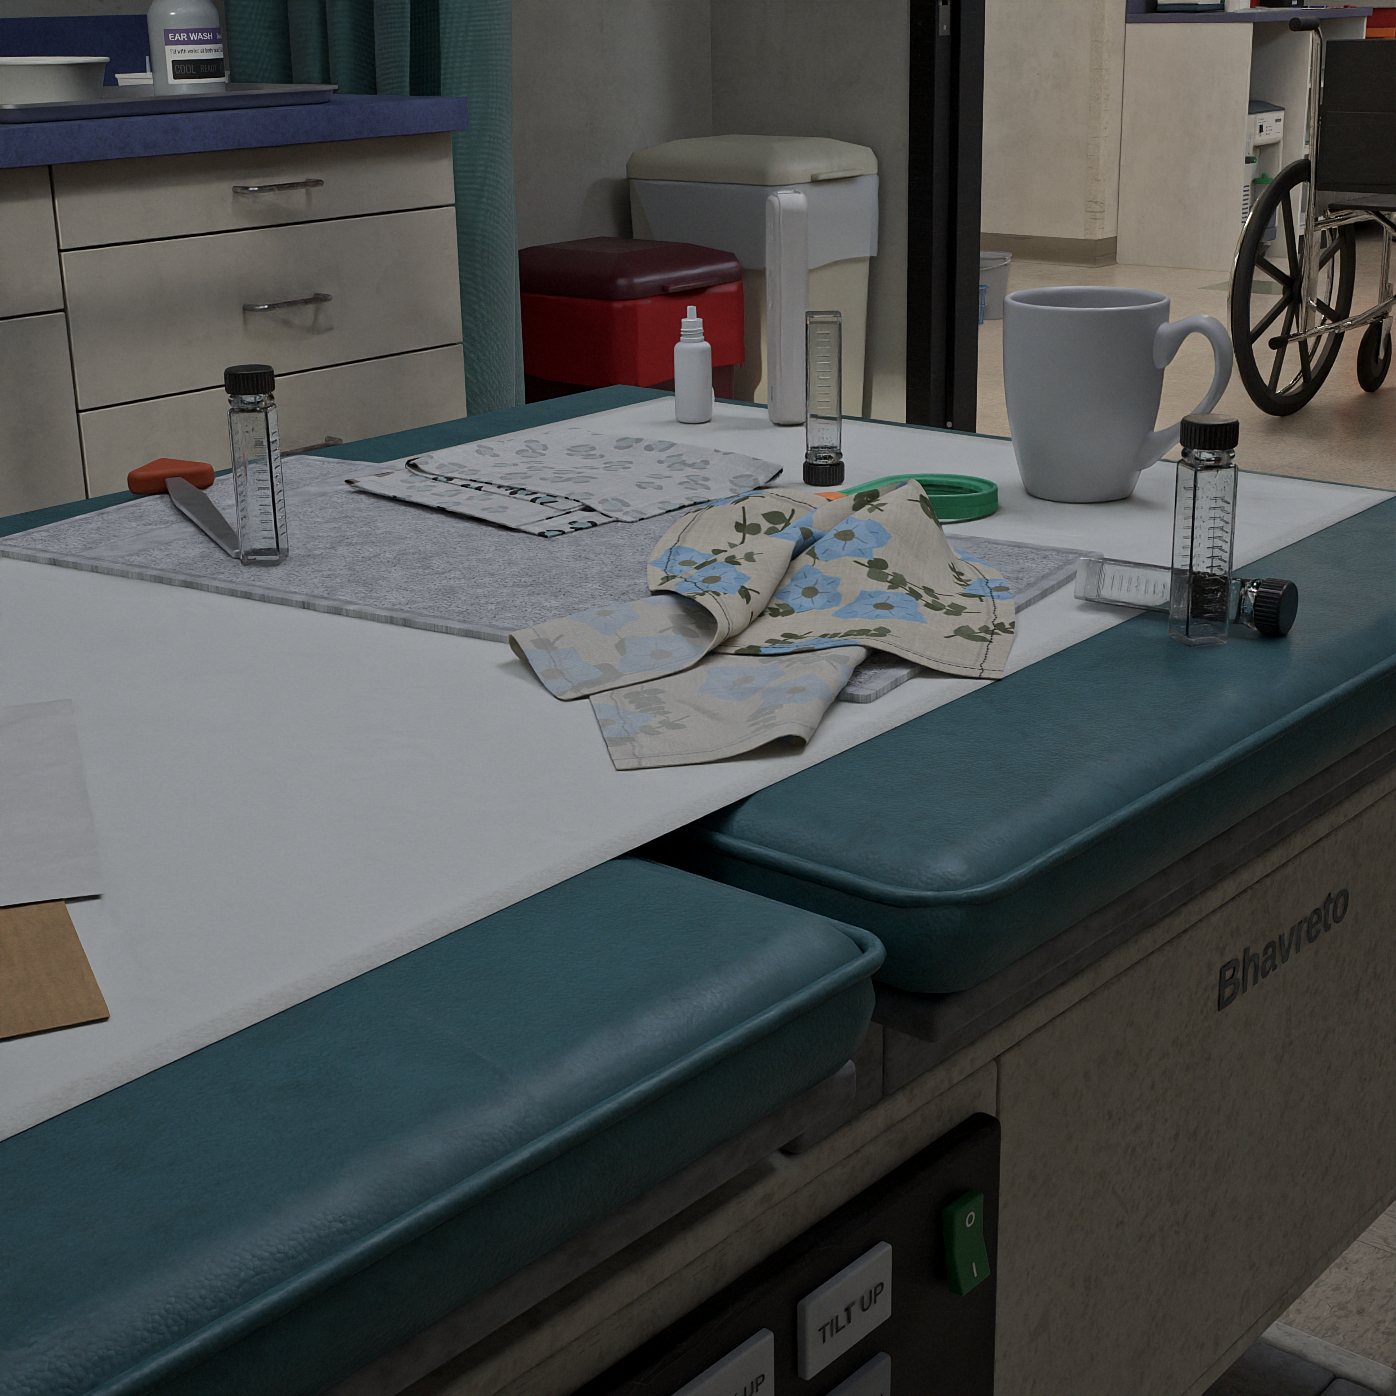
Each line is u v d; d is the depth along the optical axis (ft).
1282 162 26.239
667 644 2.760
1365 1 27.130
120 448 7.523
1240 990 2.995
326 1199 1.572
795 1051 1.914
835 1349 2.247
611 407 4.502
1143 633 2.864
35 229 7.106
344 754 2.468
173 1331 1.446
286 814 2.290
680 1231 2.098
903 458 3.950
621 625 2.786
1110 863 2.307
